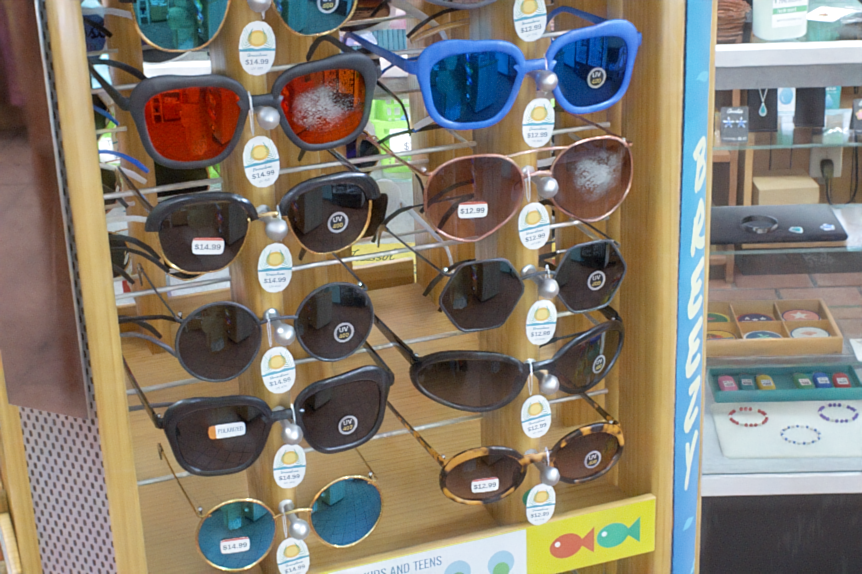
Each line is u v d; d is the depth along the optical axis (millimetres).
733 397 2981
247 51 859
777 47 2446
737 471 2747
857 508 2762
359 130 902
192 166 874
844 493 2752
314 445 957
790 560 2804
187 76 853
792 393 2976
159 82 850
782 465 2763
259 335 919
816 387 3009
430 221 940
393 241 3053
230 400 926
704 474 2742
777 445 2804
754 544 2793
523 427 1003
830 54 2447
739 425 2878
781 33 2484
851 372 3056
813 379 3034
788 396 2979
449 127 920
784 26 2480
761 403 2954
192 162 873
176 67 2472
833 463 2763
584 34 922
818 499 2757
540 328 982
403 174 3002
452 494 1009
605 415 1053
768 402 2957
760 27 2489
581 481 1034
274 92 870
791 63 2453
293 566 981
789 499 2758
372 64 891
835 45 2444
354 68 886
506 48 908
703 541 2792
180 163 872
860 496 2753
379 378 960
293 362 933
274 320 918
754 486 2736
